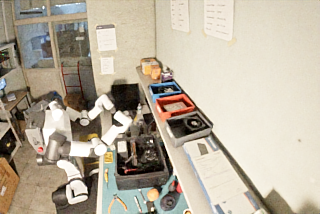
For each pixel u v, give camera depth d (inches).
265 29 13.54
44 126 29.99
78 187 36.65
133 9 62.71
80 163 65.60
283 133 9.82
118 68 67.77
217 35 23.60
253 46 15.69
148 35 65.67
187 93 36.74
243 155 15.11
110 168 37.27
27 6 105.58
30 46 130.67
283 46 11.10
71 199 36.97
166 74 45.79
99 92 69.66
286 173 7.96
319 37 7.06
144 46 66.59
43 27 161.93
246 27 16.77
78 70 108.44
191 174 16.94
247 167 13.69
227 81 21.21
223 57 22.34
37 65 127.99
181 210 22.13
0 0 85.49
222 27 22.05
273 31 12.38
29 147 71.84
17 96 85.40
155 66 55.16
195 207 11.67
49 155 23.99
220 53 23.15
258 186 10.78
